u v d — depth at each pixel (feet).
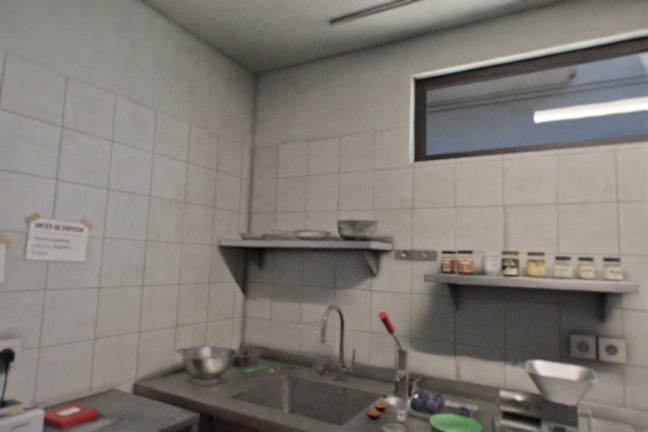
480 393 5.700
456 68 6.493
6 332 4.547
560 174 5.561
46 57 4.975
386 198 6.762
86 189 5.352
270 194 7.949
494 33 6.202
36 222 4.819
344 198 7.145
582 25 5.633
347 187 7.139
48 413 4.515
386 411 5.119
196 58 7.064
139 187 6.033
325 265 7.191
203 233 7.105
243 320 7.948
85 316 5.309
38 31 4.903
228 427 5.167
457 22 6.380
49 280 4.941
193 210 6.921
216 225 7.380
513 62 6.218
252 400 5.797
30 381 4.743
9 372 4.564
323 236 7.028
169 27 6.580
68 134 5.168
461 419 4.447
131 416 4.681
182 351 6.154
